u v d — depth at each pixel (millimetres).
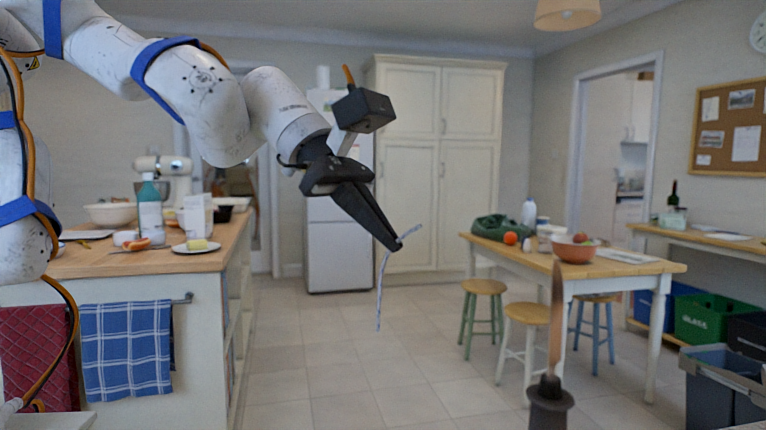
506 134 4773
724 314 2425
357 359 2615
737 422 1699
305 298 3747
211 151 520
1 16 536
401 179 3933
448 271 4232
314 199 3694
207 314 1455
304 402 2150
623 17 3495
